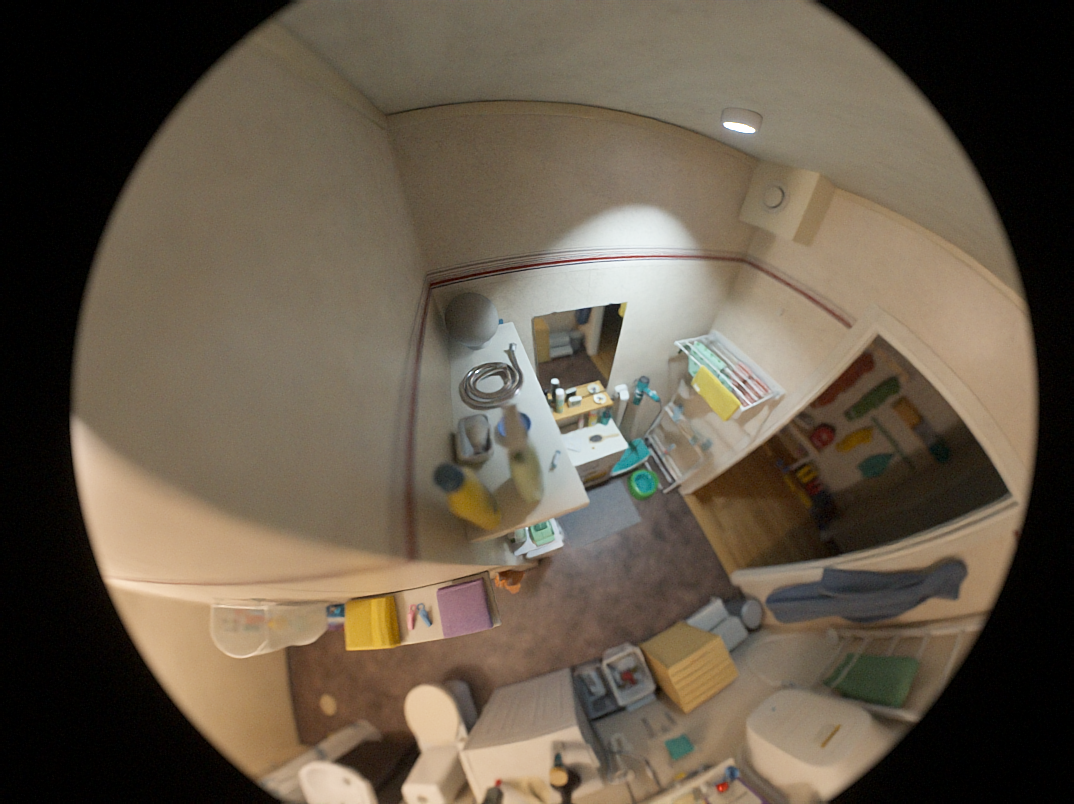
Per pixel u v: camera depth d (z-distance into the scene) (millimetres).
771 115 210
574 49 156
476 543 445
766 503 1991
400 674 1130
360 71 116
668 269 919
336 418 164
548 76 241
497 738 584
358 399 204
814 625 794
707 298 1135
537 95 329
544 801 330
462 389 628
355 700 899
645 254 832
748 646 1064
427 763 493
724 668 828
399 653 1240
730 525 1897
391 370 297
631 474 2220
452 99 296
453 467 268
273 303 106
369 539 158
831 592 655
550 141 458
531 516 429
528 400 616
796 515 1858
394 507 214
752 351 1132
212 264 55
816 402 1896
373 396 235
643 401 1808
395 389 297
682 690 790
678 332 1286
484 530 410
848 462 1693
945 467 634
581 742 546
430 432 395
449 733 702
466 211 546
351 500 154
